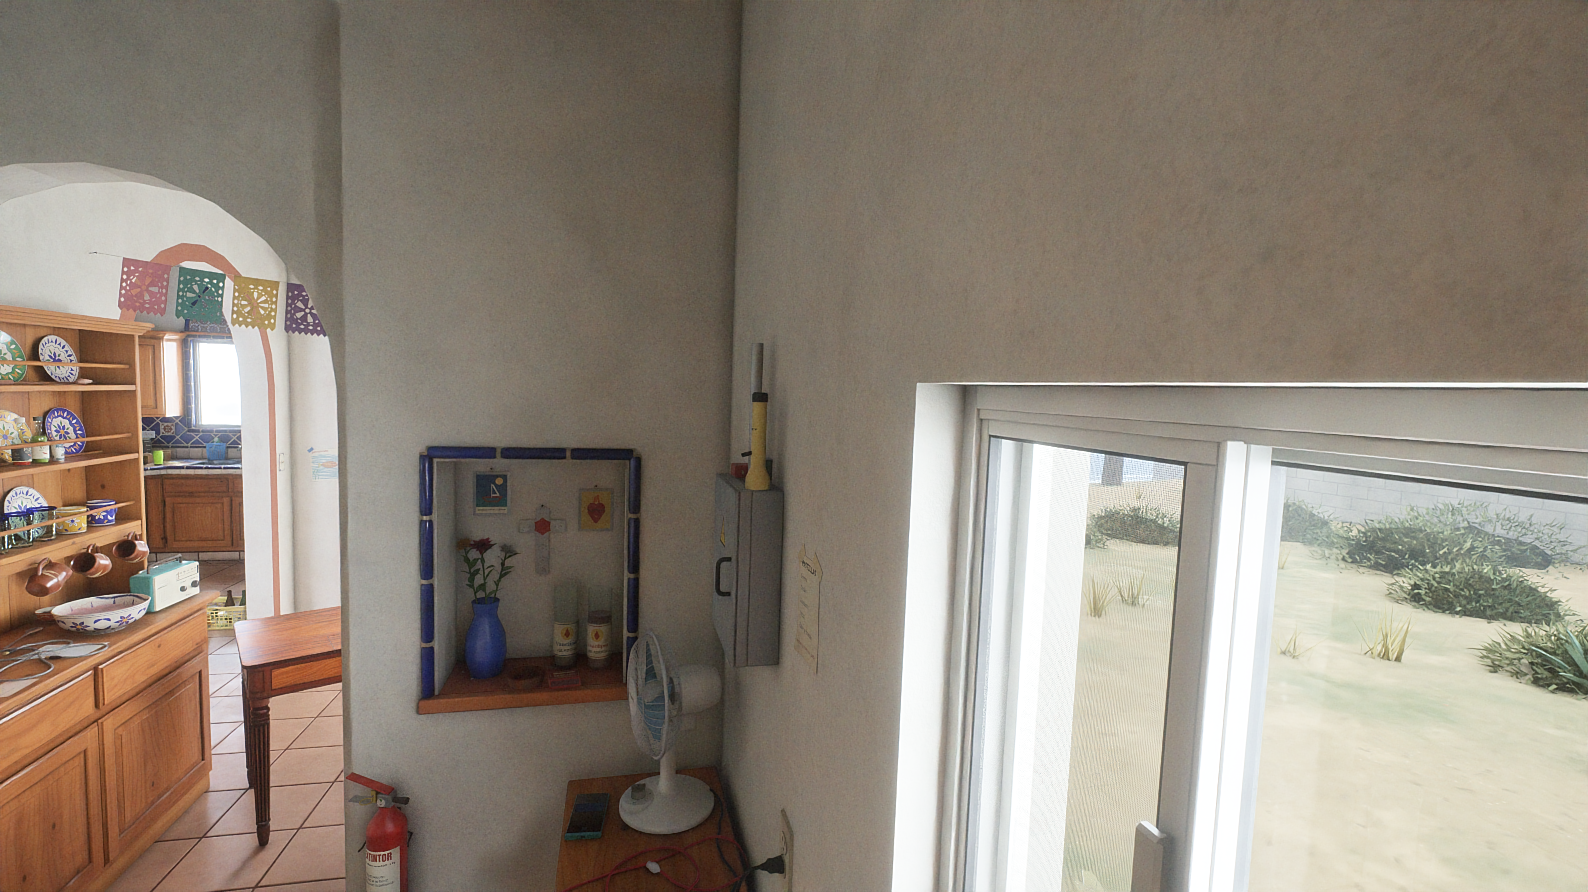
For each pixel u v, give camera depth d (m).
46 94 1.473
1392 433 0.298
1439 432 0.281
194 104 1.535
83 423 2.826
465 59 1.520
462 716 1.636
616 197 1.618
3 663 2.224
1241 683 0.386
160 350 6.677
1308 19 0.285
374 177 1.498
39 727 2.114
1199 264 0.337
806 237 1.048
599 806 1.532
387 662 1.587
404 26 1.487
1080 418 0.505
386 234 1.513
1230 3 0.322
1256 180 0.307
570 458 1.638
